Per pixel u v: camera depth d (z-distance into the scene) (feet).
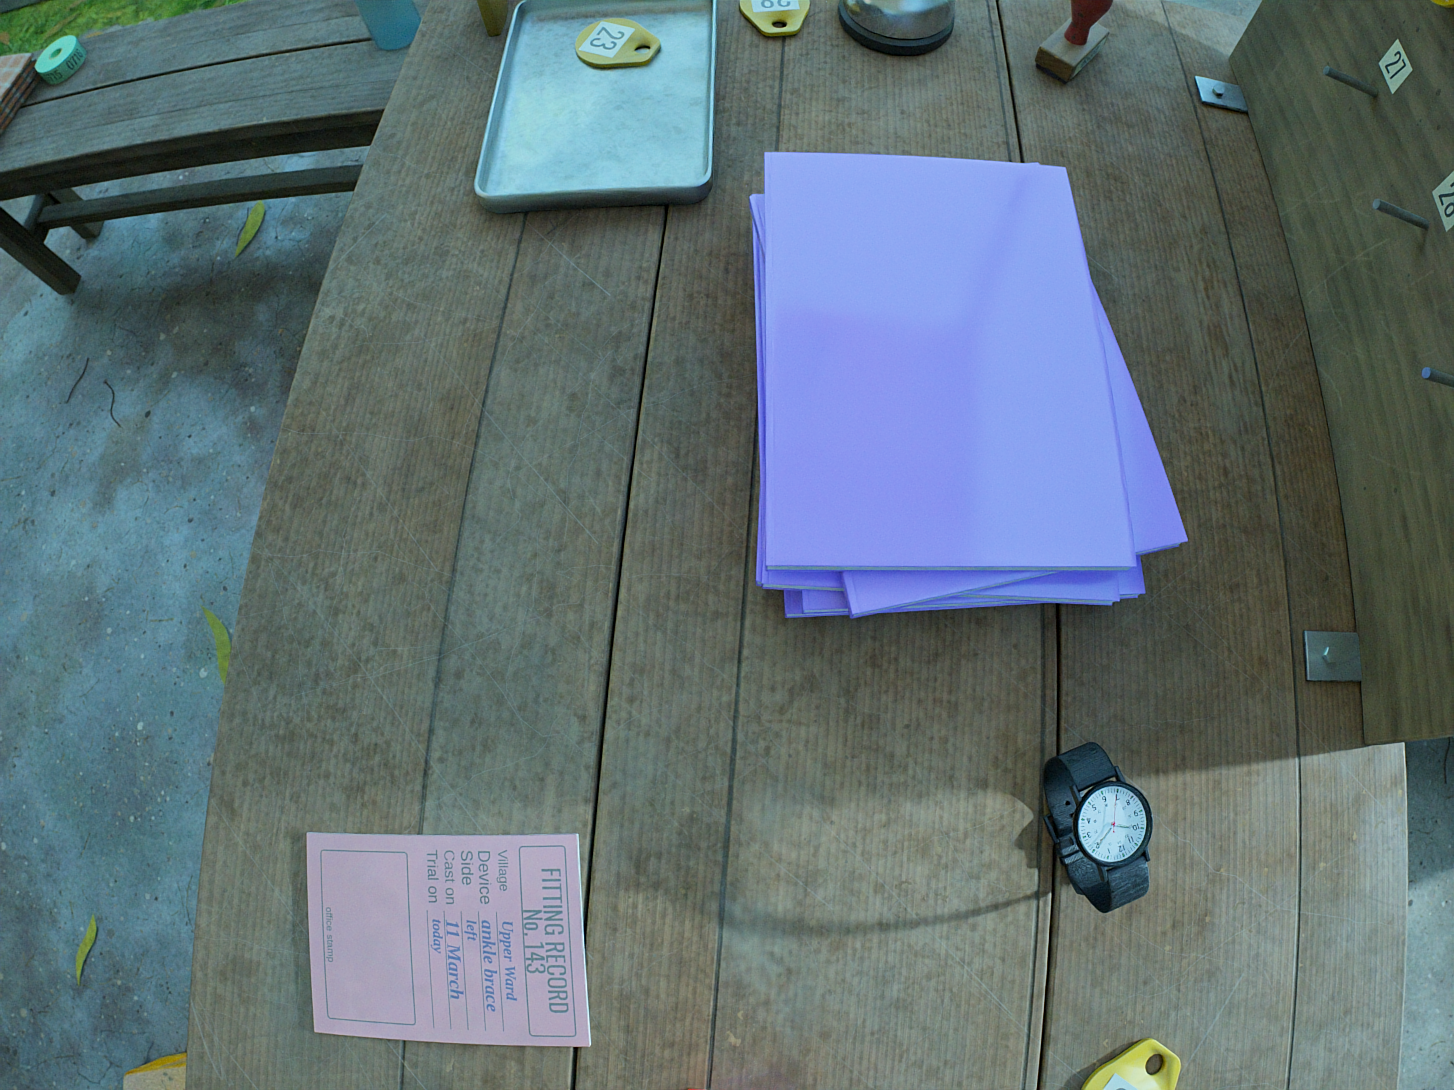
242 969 1.173
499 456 1.422
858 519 1.152
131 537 4.056
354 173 4.061
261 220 4.631
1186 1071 1.091
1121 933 1.165
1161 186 1.571
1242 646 1.290
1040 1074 1.116
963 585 1.152
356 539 1.385
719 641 1.320
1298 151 1.446
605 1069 1.131
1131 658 1.292
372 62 3.112
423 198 1.598
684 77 1.657
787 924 1.192
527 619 1.338
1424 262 1.096
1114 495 1.153
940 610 1.325
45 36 5.525
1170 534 1.165
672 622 1.331
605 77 1.665
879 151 1.598
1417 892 3.319
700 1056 1.135
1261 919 1.156
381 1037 1.136
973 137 1.609
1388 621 1.193
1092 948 1.161
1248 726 1.250
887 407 1.200
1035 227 1.291
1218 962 1.141
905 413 1.196
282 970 1.174
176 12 5.442
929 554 1.135
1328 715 1.248
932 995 1.152
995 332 1.233
